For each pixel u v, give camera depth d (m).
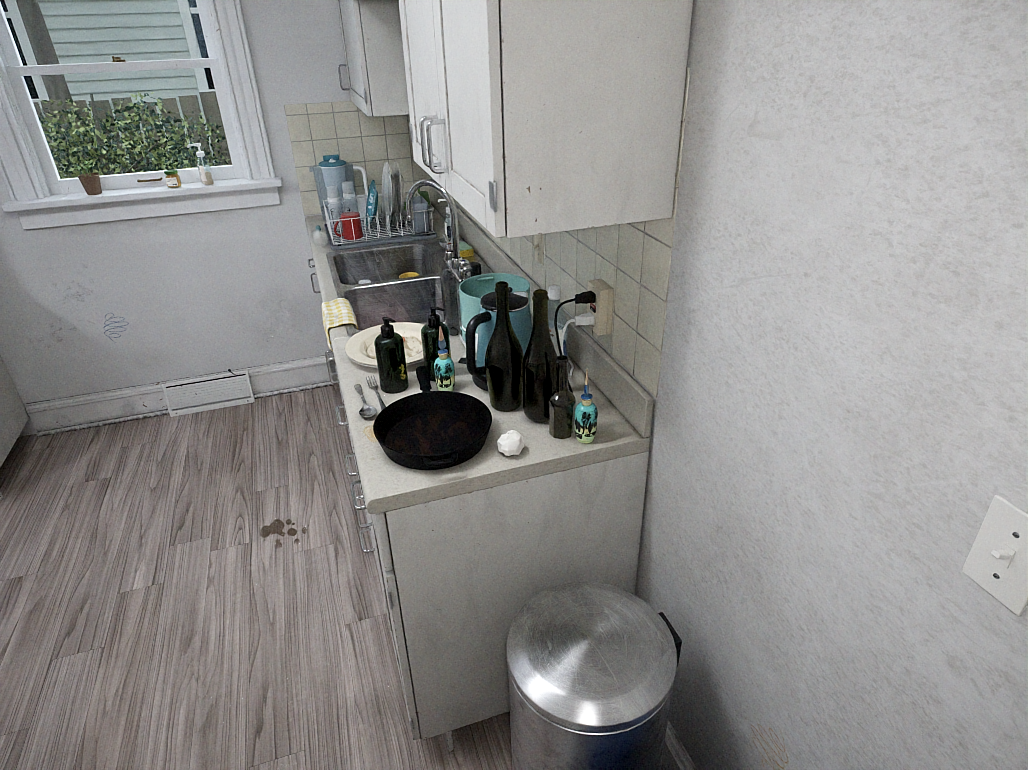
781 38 0.879
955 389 0.727
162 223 2.922
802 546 1.027
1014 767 0.741
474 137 1.144
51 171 2.737
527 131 1.043
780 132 0.912
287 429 3.156
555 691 1.181
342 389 1.676
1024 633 0.701
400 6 1.520
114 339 3.086
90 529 2.567
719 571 1.282
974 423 0.712
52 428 3.166
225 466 2.907
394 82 2.431
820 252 0.881
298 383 3.469
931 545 0.794
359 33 2.323
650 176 1.150
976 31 0.636
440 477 1.338
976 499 0.726
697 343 1.210
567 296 1.780
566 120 1.055
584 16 0.989
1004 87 0.621
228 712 1.879
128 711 1.889
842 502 0.926
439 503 1.341
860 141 0.788
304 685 1.949
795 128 0.884
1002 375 0.673
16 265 2.816
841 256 0.847
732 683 1.312
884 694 0.915
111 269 2.942
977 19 0.633
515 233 1.118
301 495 2.720
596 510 1.501
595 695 1.171
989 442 0.700
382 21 2.326
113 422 3.231
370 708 1.880
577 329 1.706
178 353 3.213
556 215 1.127
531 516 1.443
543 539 1.489
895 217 0.760
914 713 0.868
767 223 0.970
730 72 0.989
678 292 1.241
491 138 1.035
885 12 0.725
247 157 2.891
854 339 0.852
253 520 2.592
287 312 3.292
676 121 1.117
